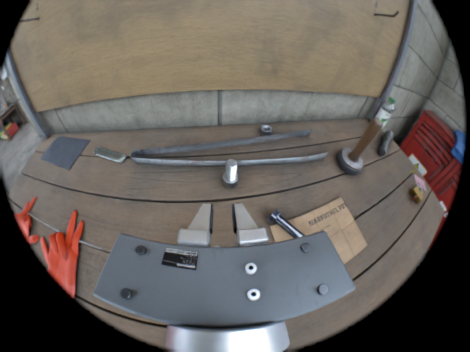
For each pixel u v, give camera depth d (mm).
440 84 390
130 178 262
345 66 327
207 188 267
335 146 366
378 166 295
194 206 235
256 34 265
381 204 205
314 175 292
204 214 100
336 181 274
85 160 274
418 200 161
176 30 239
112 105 331
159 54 262
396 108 528
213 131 401
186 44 260
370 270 103
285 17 244
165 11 211
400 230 137
